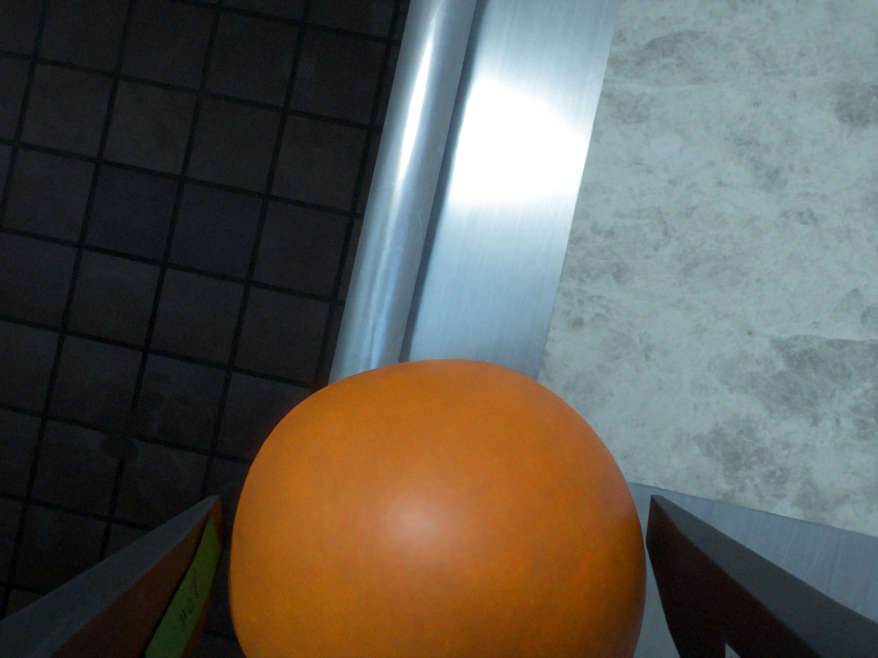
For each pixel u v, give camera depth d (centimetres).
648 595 39.5
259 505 10.9
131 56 129.7
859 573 39.0
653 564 12.0
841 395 38.8
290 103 128.4
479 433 10.5
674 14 39.2
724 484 39.0
